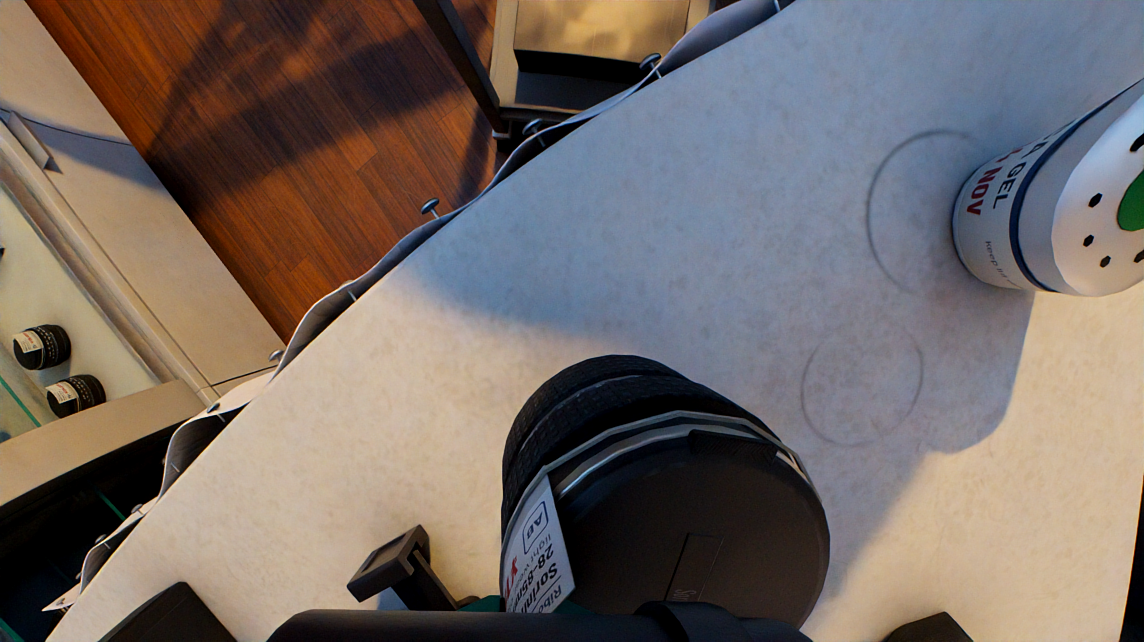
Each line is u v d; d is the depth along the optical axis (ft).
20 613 2.275
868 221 0.477
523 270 0.579
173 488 0.839
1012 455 0.605
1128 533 0.621
